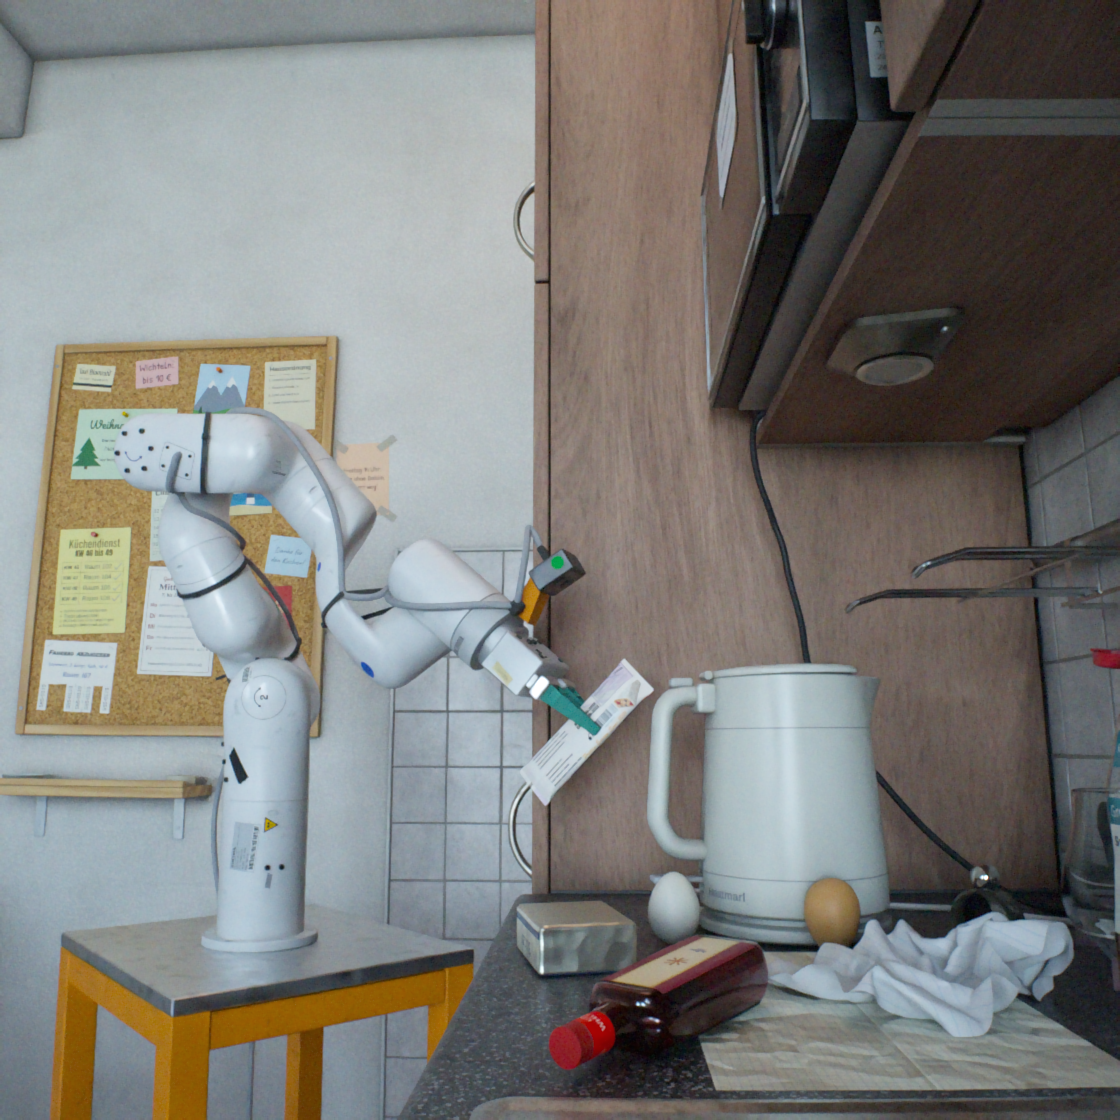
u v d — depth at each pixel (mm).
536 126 1194
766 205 665
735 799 785
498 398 1863
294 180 1980
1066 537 978
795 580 1064
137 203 1989
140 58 2061
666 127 1182
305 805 1049
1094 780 923
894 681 1037
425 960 958
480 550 1799
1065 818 981
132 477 1000
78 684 1783
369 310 1914
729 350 895
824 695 784
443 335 1895
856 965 613
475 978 657
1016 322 759
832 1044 499
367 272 1930
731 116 826
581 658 1059
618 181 1170
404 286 1920
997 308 735
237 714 1025
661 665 1053
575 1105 411
